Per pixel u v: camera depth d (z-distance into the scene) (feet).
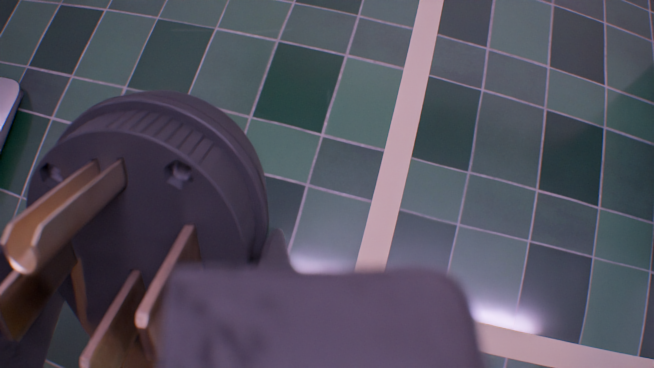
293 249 1.043
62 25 1.222
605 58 1.193
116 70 1.174
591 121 1.136
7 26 1.229
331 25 1.209
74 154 0.347
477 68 1.175
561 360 0.966
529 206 1.071
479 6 1.233
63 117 1.136
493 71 1.173
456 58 1.183
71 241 0.381
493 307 1.005
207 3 1.232
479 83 1.162
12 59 1.193
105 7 1.236
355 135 1.120
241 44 1.192
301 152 1.108
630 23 1.233
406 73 1.167
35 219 0.268
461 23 1.215
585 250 1.040
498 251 1.041
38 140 1.118
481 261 1.035
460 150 1.110
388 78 1.164
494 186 1.085
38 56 1.193
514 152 1.110
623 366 0.957
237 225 0.366
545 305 1.004
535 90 1.159
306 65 1.174
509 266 1.031
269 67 1.172
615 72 1.181
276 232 0.447
